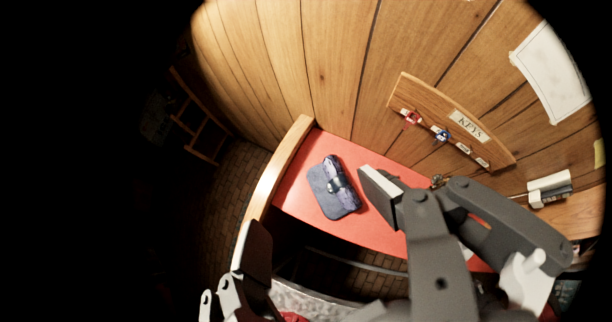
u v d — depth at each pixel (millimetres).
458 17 71
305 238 1189
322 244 1207
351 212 458
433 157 412
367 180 69
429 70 179
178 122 377
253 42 164
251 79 308
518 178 273
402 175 525
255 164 1245
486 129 212
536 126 126
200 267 721
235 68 250
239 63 230
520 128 161
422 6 79
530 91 90
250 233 55
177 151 904
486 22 53
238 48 171
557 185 140
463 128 240
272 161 388
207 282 694
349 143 516
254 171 1227
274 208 452
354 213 459
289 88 332
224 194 1082
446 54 138
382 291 1180
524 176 249
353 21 131
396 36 142
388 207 56
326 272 1143
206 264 779
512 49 61
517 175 267
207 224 930
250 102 458
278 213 500
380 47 170
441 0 58
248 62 231
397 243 459
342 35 161
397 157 504
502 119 178
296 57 221
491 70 116
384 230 463
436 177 357
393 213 56
